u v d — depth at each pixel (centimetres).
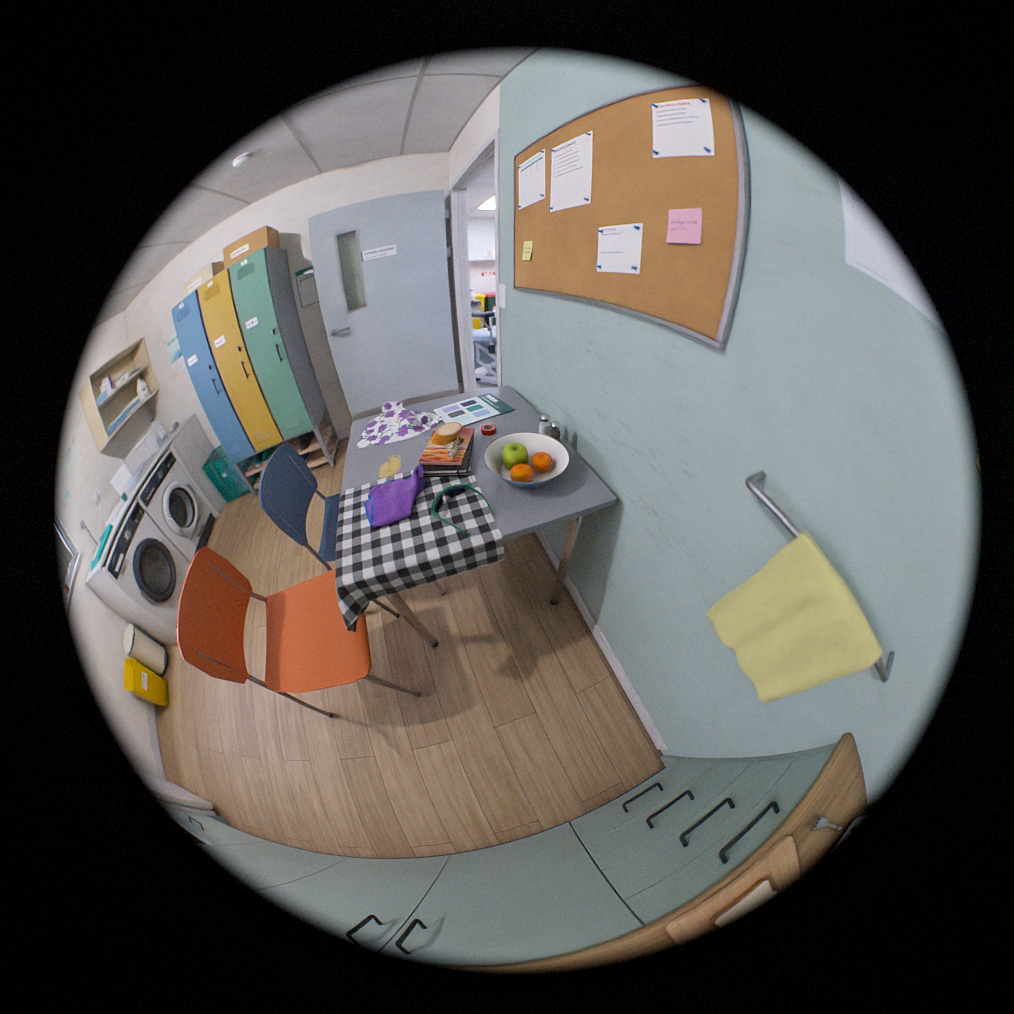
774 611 29.7
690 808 31.3
